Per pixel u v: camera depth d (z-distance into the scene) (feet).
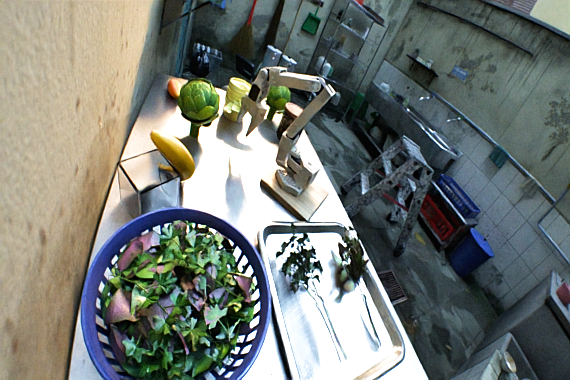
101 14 0.765
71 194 0.750
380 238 6.843
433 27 10.504
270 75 1.619
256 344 0.810
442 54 10.063
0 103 0.300
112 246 0.754
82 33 0.644
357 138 12.532
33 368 0.405
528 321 4.005
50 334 0.538
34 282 0.475
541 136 6.439
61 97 0.588
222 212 1.475
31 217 0.471
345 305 1.444
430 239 8.533
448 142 9.621
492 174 7.942
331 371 1.095
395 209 7.479
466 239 7.619
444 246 7.924
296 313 1.243
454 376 4.298
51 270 0.587
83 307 0.555
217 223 1.113
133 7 1.171
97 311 0.623
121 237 0.799
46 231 0.560
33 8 0.342
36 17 0.364
